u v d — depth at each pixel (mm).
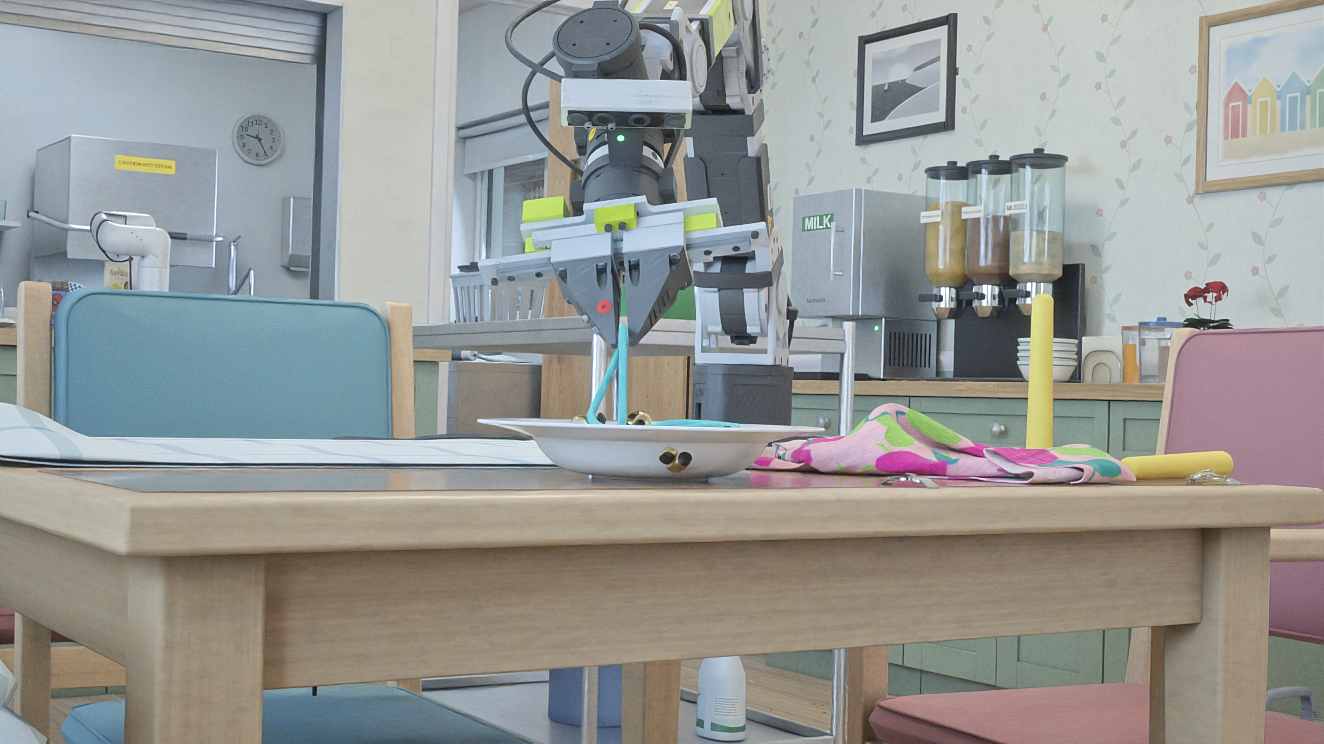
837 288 5057
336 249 5172
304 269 8613
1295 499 1288
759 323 1642
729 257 1651
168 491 871
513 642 981
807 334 2865
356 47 5208
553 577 995
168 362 1918
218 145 8452
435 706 1850
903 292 5110
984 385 4364
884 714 1959
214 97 8440
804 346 2862
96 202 7437
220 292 8460
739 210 1605
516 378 6855
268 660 903
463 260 8166
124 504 819
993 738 1782
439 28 5339
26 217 7962
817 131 5778
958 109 5206
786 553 1086
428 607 952
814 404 4972
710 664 2951
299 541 864
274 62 8606
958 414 4481
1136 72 4629
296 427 1977
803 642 1094
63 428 1234
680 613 1043
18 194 7942
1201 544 1299
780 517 1028
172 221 7616
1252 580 1303
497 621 976
